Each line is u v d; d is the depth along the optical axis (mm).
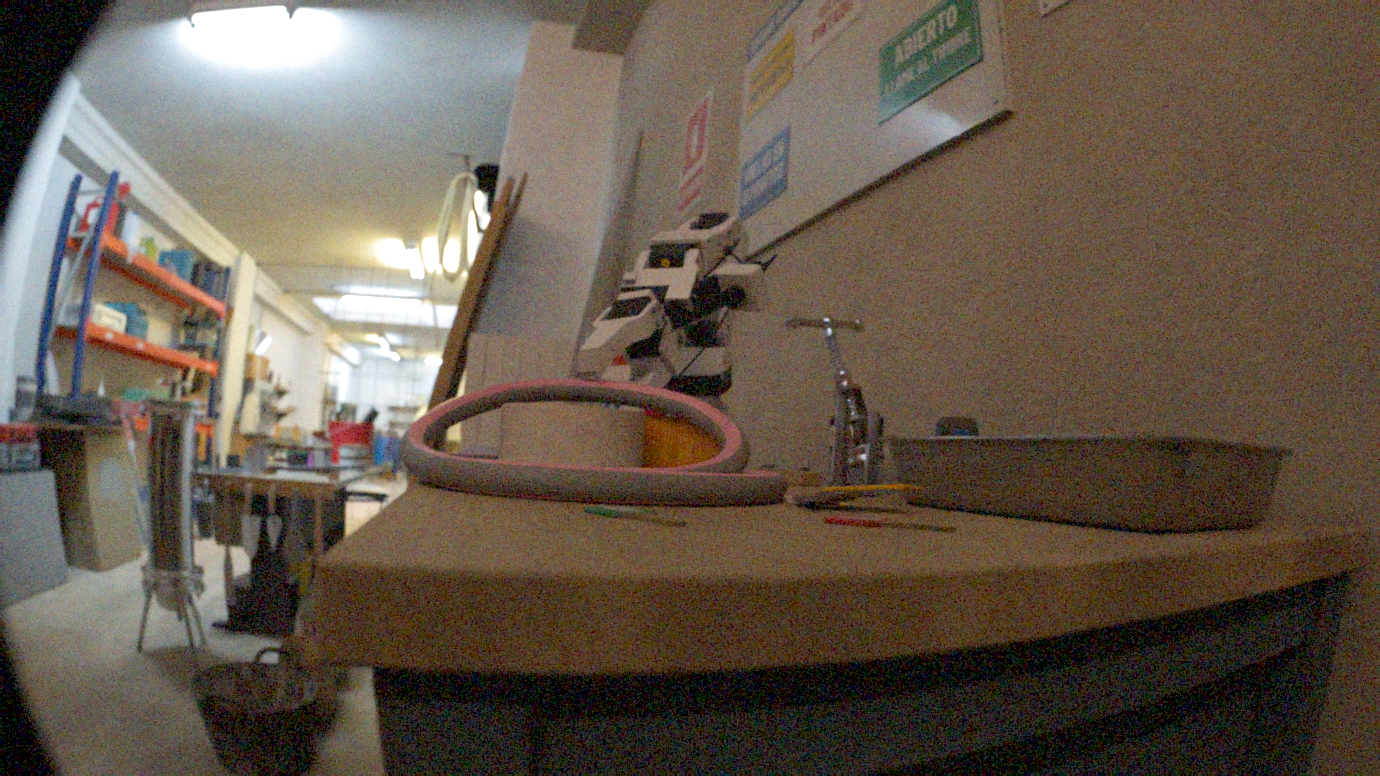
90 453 2628
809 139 1034
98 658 1592
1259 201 385
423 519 199
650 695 158
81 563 2533
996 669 197
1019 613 181
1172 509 271
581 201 2957
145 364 4657
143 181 3669
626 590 141
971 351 688
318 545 2483
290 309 9208
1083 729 254
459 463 316
